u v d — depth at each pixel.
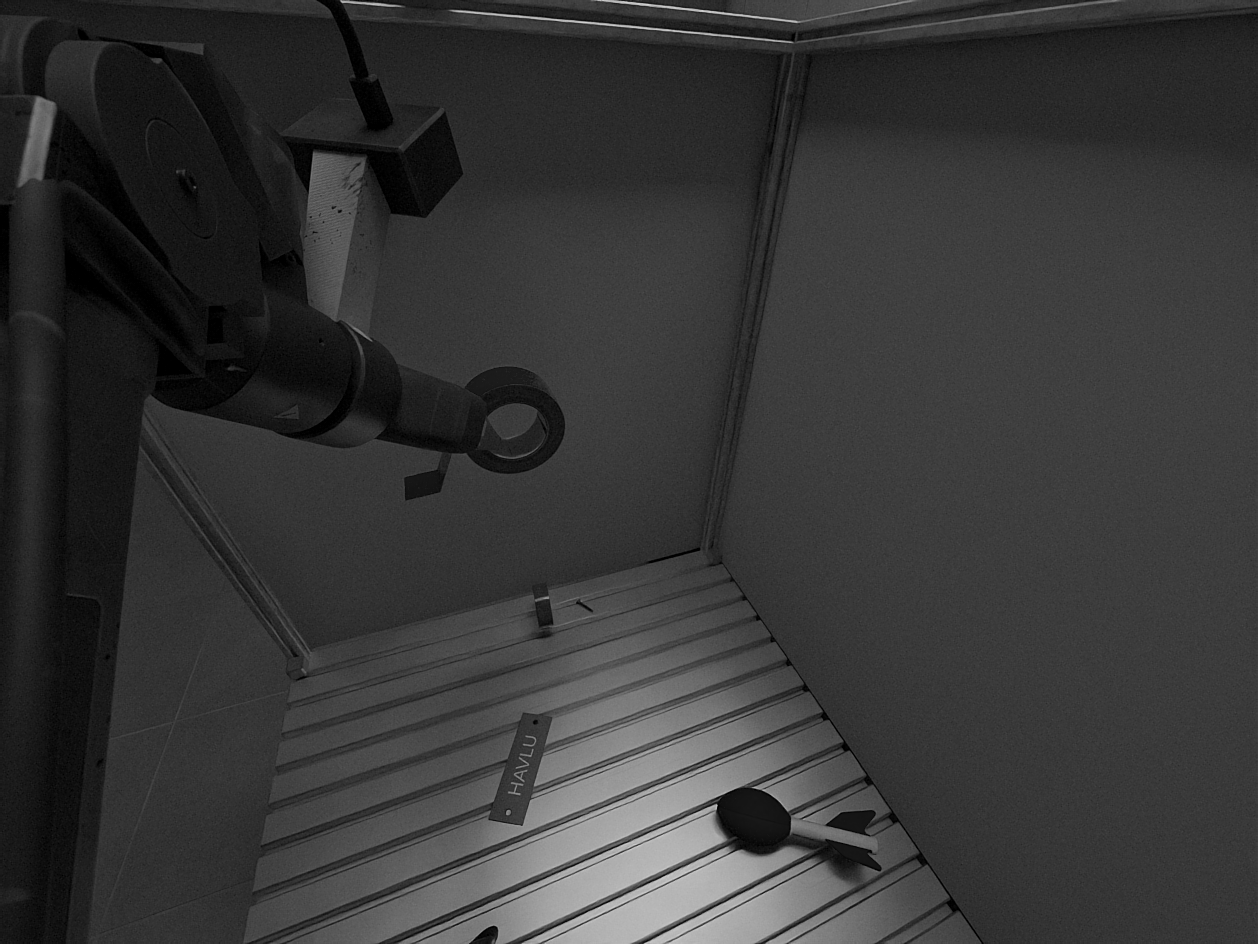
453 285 0.427
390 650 0.623
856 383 0.429
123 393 0.104
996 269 0.301
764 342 0.544
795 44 0.392
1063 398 0.281
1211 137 0.208
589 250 0.450
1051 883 0.346
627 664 0.617
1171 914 0.279
